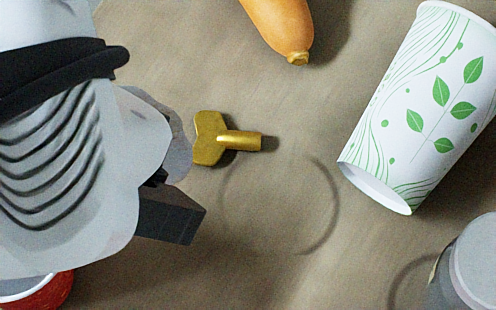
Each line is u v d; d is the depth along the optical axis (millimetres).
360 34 700
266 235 653
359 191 663
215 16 704
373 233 654
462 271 546
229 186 664
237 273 645
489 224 554
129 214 220
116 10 705
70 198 208
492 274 545
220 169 667
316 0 708
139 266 646
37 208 213
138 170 310
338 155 671
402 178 611
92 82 216
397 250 650
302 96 684
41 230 210
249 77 689
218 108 681
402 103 618
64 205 208
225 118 679
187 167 439
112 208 211
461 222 657
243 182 665
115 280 643
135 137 300
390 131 615
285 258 648
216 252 649
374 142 617
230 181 665
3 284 640
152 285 642
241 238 652
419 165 613
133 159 303
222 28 701
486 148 673
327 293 641
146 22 702
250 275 645
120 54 218
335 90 686
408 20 704
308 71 690
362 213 658
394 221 657
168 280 643
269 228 655
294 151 672
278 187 664
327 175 667
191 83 687
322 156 671
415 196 619
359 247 651
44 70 207
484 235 552
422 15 643
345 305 639
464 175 667
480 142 675
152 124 316
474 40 616
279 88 686
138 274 644
